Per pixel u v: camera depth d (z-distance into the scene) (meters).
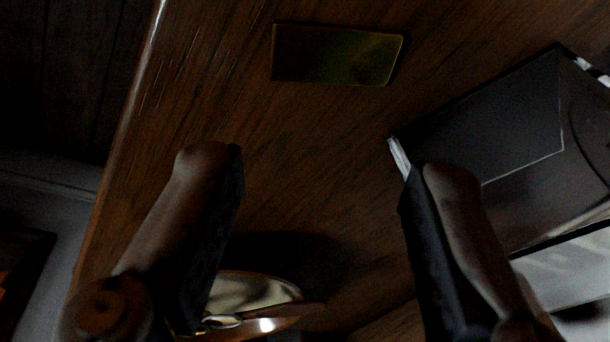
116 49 0.914
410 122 0.159
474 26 0.127
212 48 0.123
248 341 0.330
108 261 0.221
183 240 0.053
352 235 0.229
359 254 0.250
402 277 0.288
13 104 1.002
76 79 0.965
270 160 0.168
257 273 0.193
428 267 0.058
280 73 0.129
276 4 0.114
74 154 1.165
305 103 0.145
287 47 0.121
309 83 0.138
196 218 0.056
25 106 1.011
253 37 0.121
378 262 0.263
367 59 0.130
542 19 0.128
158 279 0.050
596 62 0.145
